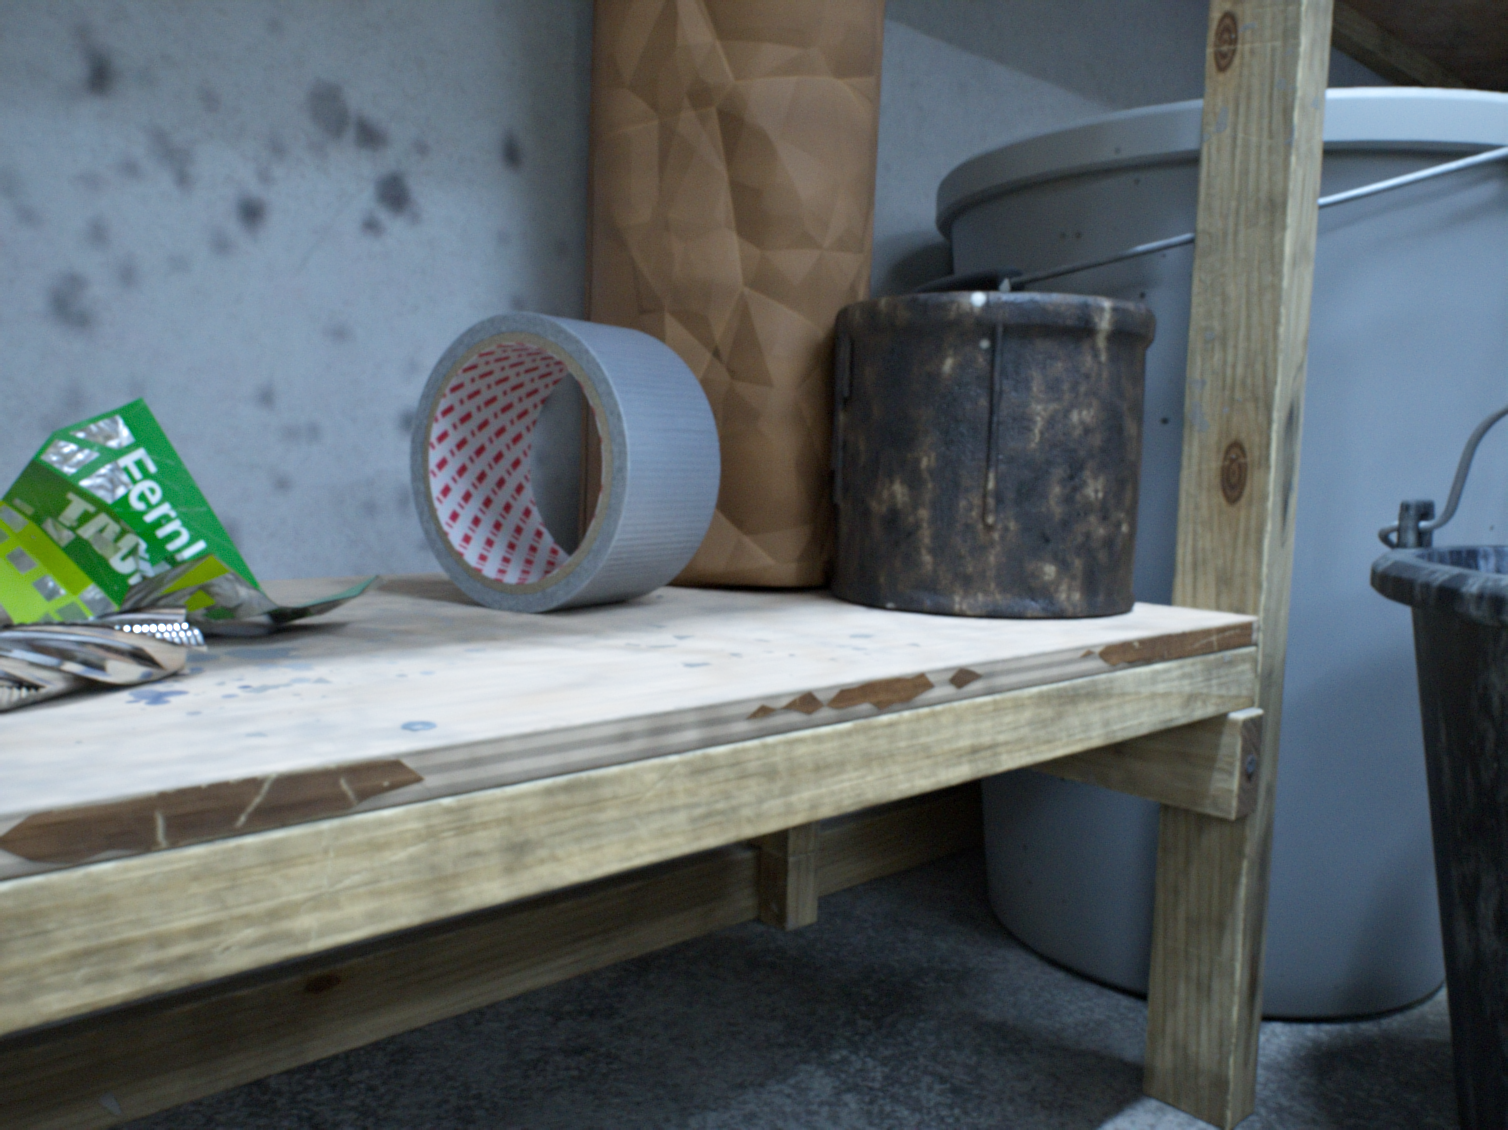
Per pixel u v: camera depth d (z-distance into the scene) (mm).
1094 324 466
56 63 473
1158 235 585
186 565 338
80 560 388
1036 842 693
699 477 460
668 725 294
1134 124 576
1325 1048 607
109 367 495
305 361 549
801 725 325
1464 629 403
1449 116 536
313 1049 565
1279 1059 595
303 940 235
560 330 437
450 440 487
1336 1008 631
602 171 560
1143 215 588
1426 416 572
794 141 527
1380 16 1210
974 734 378
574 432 650
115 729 257
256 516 540
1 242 466
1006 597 473
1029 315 460
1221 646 485
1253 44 498
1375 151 546
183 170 507
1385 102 536
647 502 436
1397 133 537
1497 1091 418
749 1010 631
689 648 384
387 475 580
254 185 527
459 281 597
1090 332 467
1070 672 412
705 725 302
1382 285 558
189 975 221
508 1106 533
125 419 377
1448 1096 564
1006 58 872
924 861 867
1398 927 630
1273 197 495
